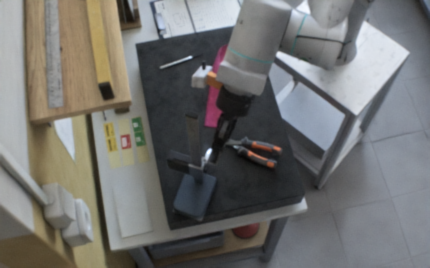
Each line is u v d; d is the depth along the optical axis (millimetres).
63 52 1035
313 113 2389
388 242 2384
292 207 1575
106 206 1577
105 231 1633
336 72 1865
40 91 997
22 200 829
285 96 2542
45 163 1038
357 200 2474
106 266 1505
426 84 2750
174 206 1449
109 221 1557
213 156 1136
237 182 1516
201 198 1458
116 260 1729
